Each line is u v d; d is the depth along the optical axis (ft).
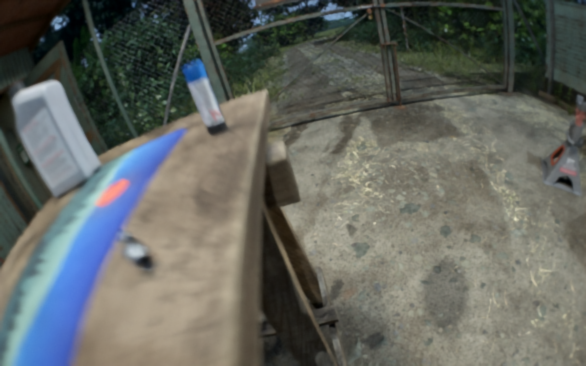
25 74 4.204
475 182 3.953
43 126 0.765
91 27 4.598
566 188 3.009
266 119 1.108
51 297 0.338
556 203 2.892
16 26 2.276
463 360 1.806
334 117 7.888
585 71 3.754
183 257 0.403
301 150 6.452
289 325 1.130
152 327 0.283
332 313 1.796
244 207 0.494
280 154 0.875
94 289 0.361
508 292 2.211
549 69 5.554
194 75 0.776
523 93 6.939
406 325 2.385
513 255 2.578
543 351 1.394
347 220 4.031
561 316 1.573
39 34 3.829
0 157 4.986
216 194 0.555
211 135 0.931
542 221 2.771
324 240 3.791
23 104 0.634
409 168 4.778
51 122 0.778
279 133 7.800
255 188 0.613
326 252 3.588
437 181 4.254
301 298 1.054
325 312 1.817
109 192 0.764
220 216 0.481
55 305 0.316
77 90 5.546
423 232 3.425
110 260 0.432
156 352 0.247
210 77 6.695
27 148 0.772
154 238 0.468
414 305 2.554
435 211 3.689
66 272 0.414
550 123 4.874
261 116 0.989
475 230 3.149
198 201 0.548
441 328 2.197
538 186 3.345
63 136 0.855
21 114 0.654
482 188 3.781
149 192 0.663
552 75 5.454
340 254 3.498
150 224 0.516
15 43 2.906
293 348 1.227
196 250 0.412
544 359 1.310
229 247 0.403
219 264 0.374
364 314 2.649
